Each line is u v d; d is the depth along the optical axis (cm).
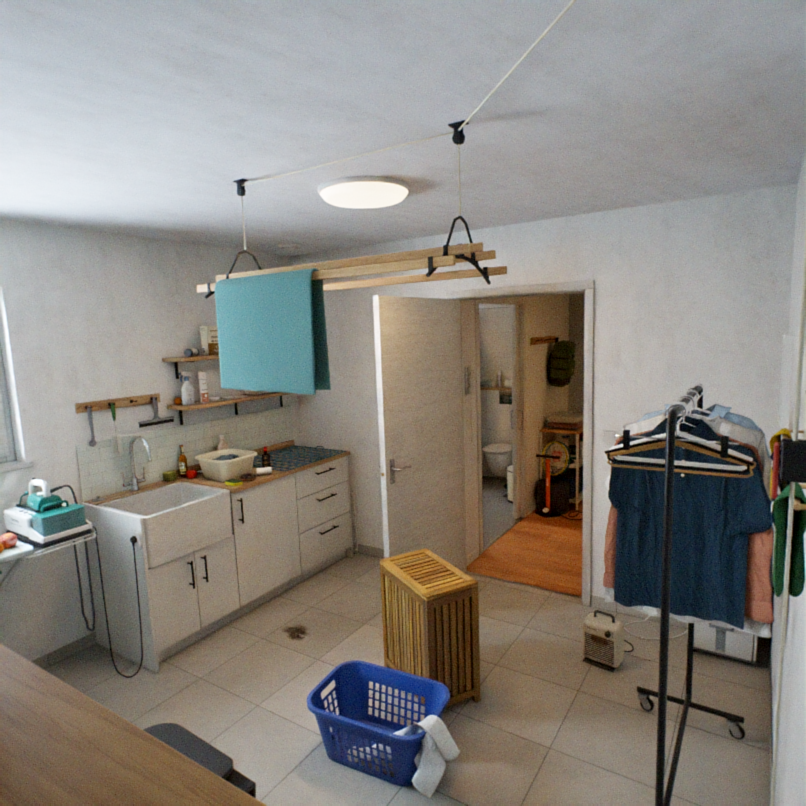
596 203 305.8
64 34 119.6
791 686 153.6
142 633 310.2
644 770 229.4
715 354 306.4
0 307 294.8
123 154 197.7
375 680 262.1
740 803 212.2
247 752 247.4
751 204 288.3
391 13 116.2
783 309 287.0
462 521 404.5
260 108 162.1
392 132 185.6
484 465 694.7
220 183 239.2
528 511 545.6
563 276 345.2
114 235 339.9
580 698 275.1
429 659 258.4
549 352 581.3
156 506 356.0
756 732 248.3
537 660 307.7
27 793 27.2
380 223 339.9
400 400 336.2
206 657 322.3
